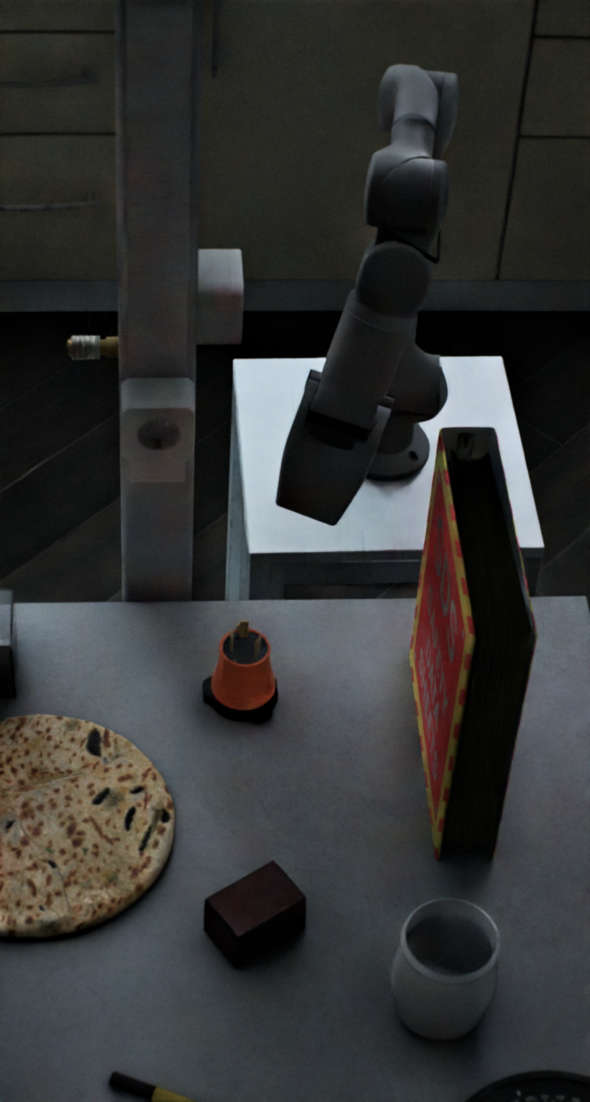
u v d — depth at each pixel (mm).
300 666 2092
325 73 3287
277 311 3765
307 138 3372
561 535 3395
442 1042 1792
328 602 2156
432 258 1857
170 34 1683
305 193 3450
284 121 3346
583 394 3649
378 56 3271
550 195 3486
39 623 2114
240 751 2010
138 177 1781
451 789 1886
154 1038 1779
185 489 2048
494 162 3430
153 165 1773
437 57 3279
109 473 3441
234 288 1884
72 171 3386
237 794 1973
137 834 1919
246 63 3264
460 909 1783
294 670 2088
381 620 2143
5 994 1802
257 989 1821
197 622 2127
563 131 3395
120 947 1844
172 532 2089
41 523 3350
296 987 1824
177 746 2010
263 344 3697
